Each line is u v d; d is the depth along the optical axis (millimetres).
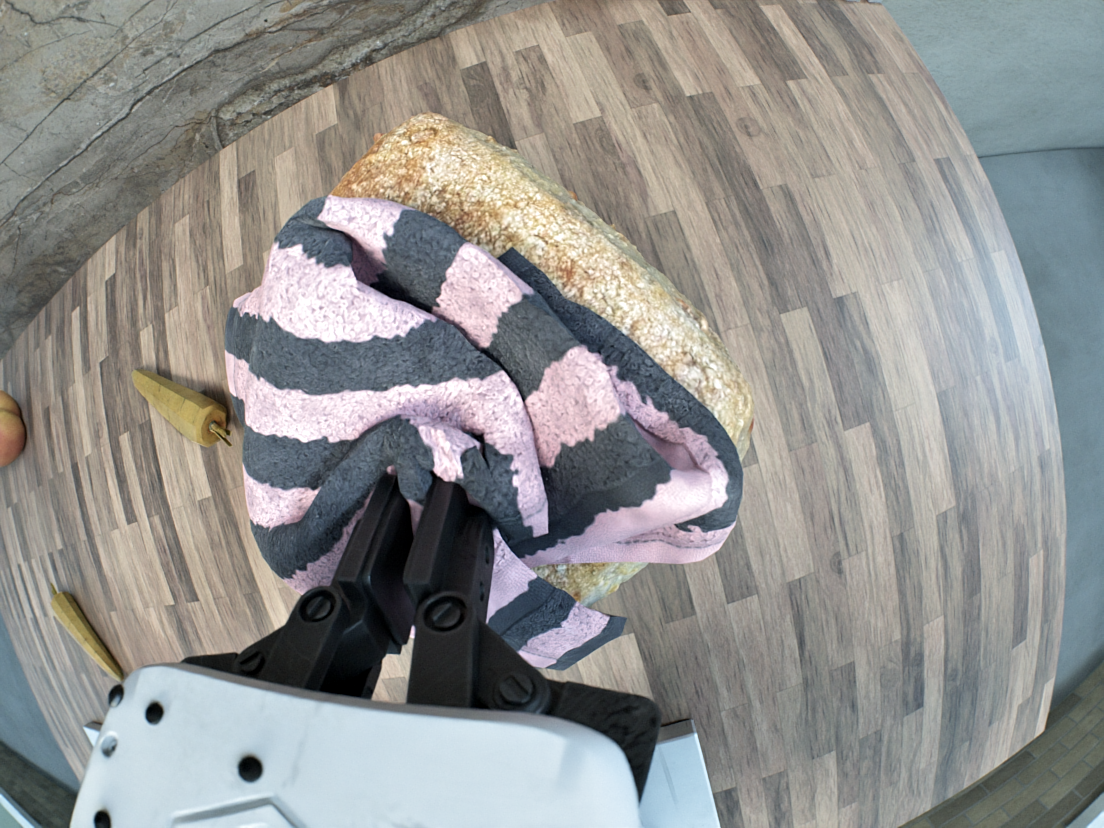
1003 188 909
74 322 311
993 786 753
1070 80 435
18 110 124
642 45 258
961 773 225
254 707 58
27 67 104
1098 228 850
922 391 240
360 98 278
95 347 305
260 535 143
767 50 250
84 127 181
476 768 52
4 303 265
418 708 62
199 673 62
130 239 301
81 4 99
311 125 281
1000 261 232
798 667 246
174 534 291
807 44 246
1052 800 517
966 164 234
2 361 336
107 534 302
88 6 104
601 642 168
